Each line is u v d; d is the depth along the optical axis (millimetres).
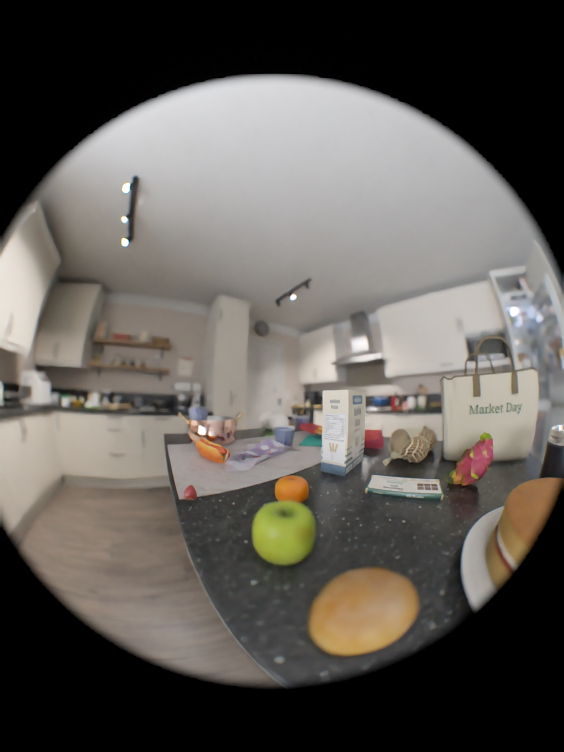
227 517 222
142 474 1441
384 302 2282
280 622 52
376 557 117
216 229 1160
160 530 896
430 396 1899
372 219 938
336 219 1031
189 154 393
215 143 355
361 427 444
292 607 70
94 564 281
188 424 621
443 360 1533
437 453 382
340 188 716
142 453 1484
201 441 522
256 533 146
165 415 1671
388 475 332
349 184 662
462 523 99
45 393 793
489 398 228
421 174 330
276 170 621
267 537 135
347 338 3176
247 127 265
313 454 547
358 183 632
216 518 216
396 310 2052
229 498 282
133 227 865
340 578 78
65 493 709
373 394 2699
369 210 855
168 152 319
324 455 411
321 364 3226
